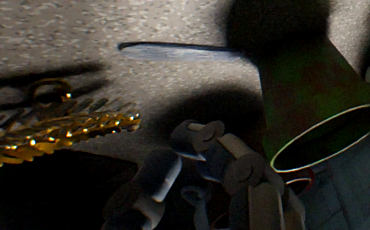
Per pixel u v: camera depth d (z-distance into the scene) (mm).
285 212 135
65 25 188
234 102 343
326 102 240
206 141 148
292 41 289
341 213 839
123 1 193
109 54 218
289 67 272
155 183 159
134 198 149
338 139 329
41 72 205
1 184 272
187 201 475
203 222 461
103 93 244
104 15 194
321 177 782
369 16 333
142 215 148
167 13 214
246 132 354
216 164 137
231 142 144
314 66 269
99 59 218
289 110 250
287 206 136
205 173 170
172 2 209
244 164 130
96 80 231
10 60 189
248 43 277
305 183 383
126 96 258
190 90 291
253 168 127
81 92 233
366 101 250
